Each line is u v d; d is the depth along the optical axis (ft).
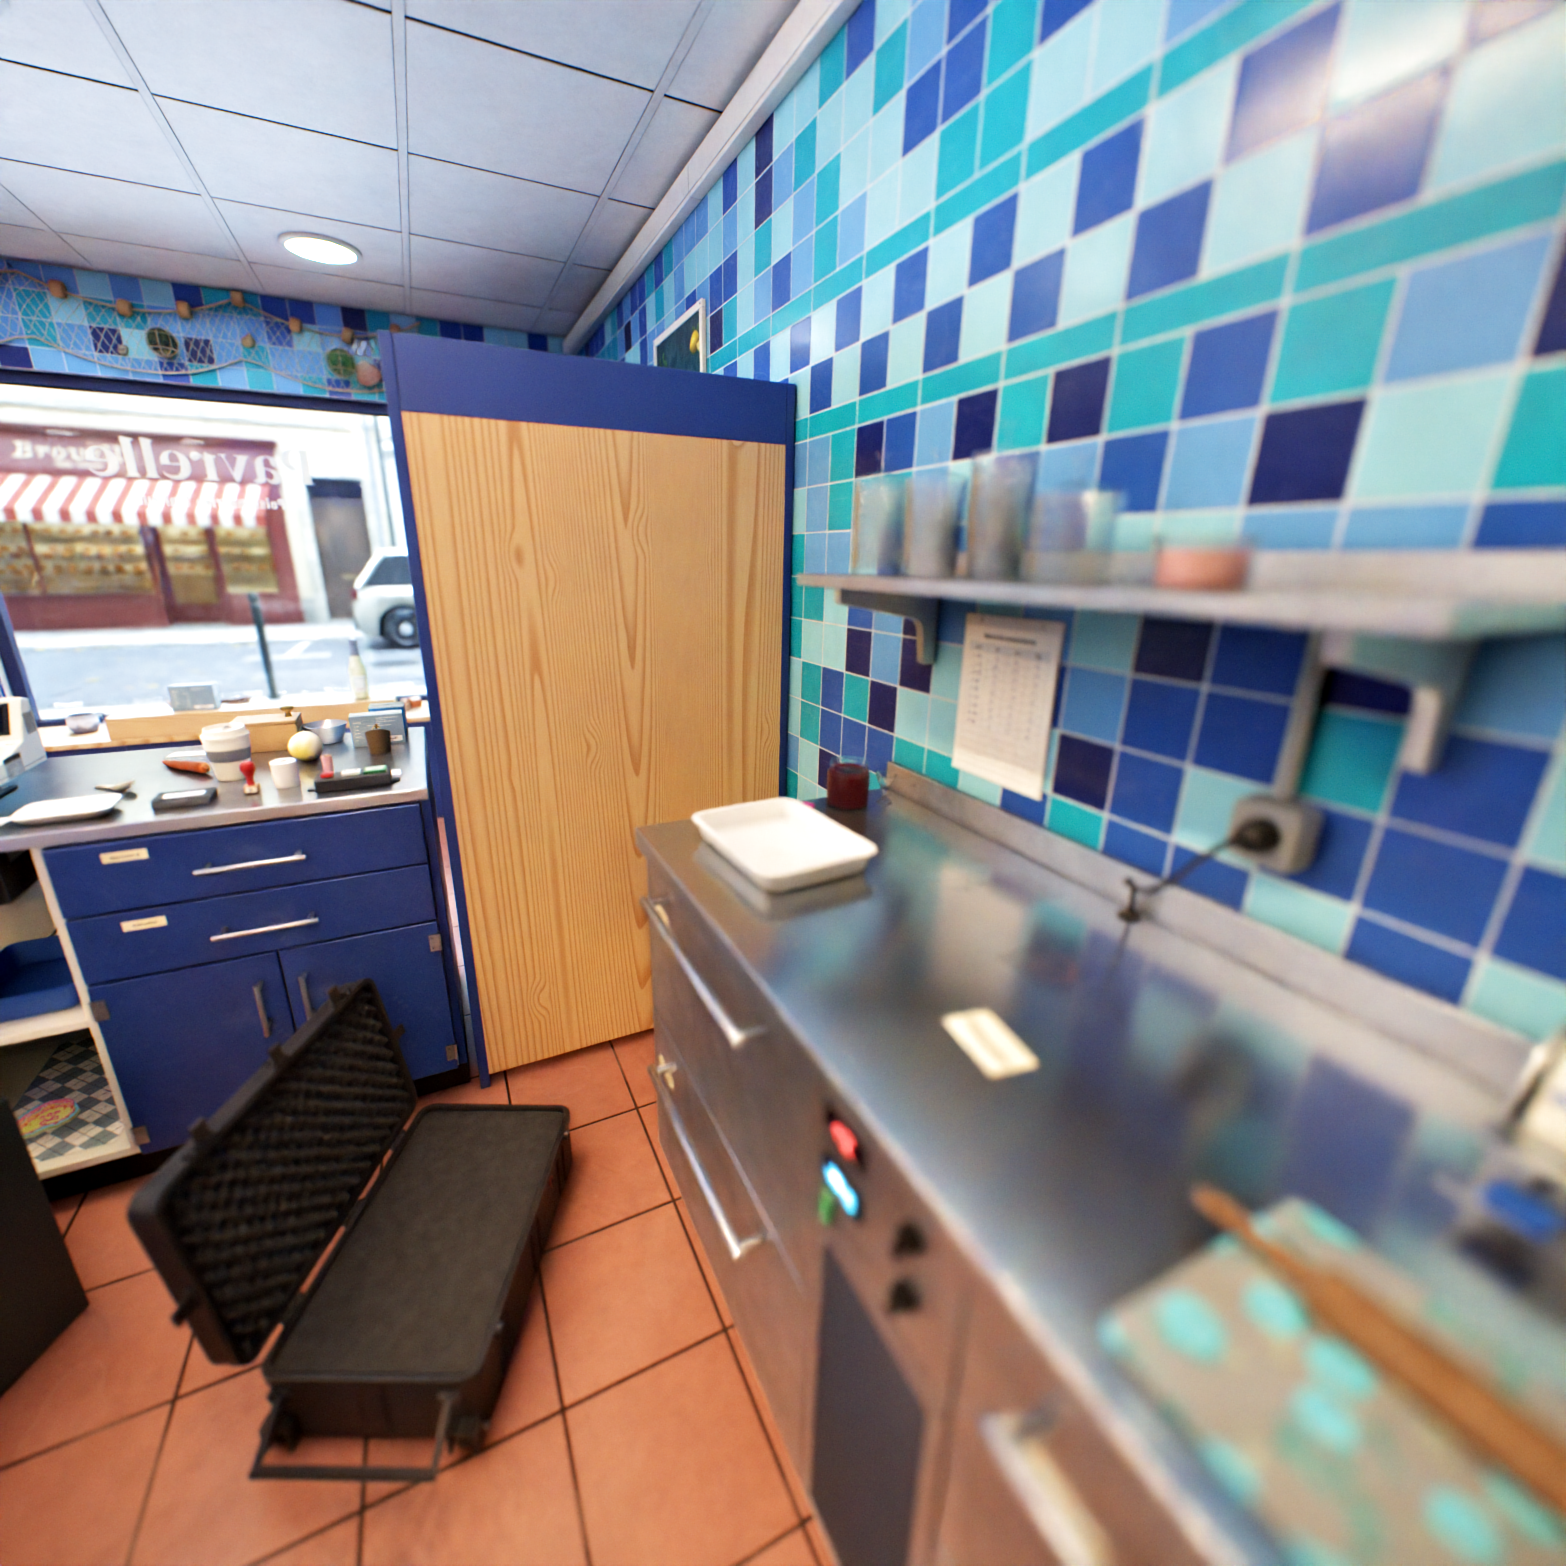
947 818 4.440
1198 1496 1.230
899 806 4.646
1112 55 2.957
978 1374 1.820
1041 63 3.265
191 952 4.732
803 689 6.113
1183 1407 1.343
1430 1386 1.299
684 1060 4.105
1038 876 3.639
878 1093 2.150
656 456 5.271
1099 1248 1.673
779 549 5.920
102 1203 5.005
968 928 3.118
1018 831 3.906
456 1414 3.604
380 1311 3.859
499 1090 6.102
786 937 3.027
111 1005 4.615
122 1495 3.460
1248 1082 2.212
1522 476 2.021
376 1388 3.528
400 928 5.302
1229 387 2.701
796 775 6.436
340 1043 4.616
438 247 8.723
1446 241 2.105
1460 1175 1.864
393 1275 4.053
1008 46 3.417
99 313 9.691
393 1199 4.529
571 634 5.364
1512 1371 1.409
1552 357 1.942
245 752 5.223
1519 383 2.004
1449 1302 1.559
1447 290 2.116
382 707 6.410
